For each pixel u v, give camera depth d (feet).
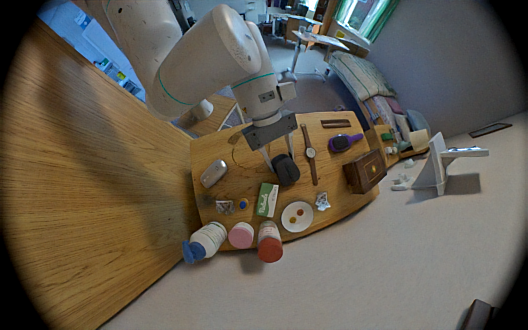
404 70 1.818
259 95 0.565
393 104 2.736
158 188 0.818
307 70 5.238
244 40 0.215
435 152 0.333
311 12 4.355
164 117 0.440
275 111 0.725
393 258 0.263
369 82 2.659
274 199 1.047
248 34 0.243
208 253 0.631
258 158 1.200
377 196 1.211
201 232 0.720
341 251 0.617
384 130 2.283
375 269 0.285
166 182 0.970
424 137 1.044
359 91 3.206
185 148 1.531
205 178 1.078
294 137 1.255
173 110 0.411
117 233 0.238
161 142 0.974
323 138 1.265
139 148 0.630
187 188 1.380
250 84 0.518
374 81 2.686
